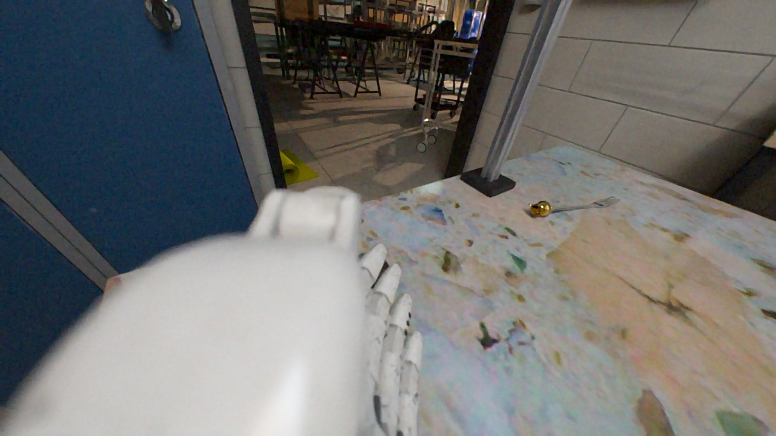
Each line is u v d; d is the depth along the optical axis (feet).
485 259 0.786
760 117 2.343
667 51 2.730
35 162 1.156
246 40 2.476
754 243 1.012
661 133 2.938
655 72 2.849
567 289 0.719
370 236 0.821
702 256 0.907
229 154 1.583
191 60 1.243
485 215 0.986
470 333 0.582
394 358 0.374
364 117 10.397
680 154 2.851
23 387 1.723
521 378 0.513
